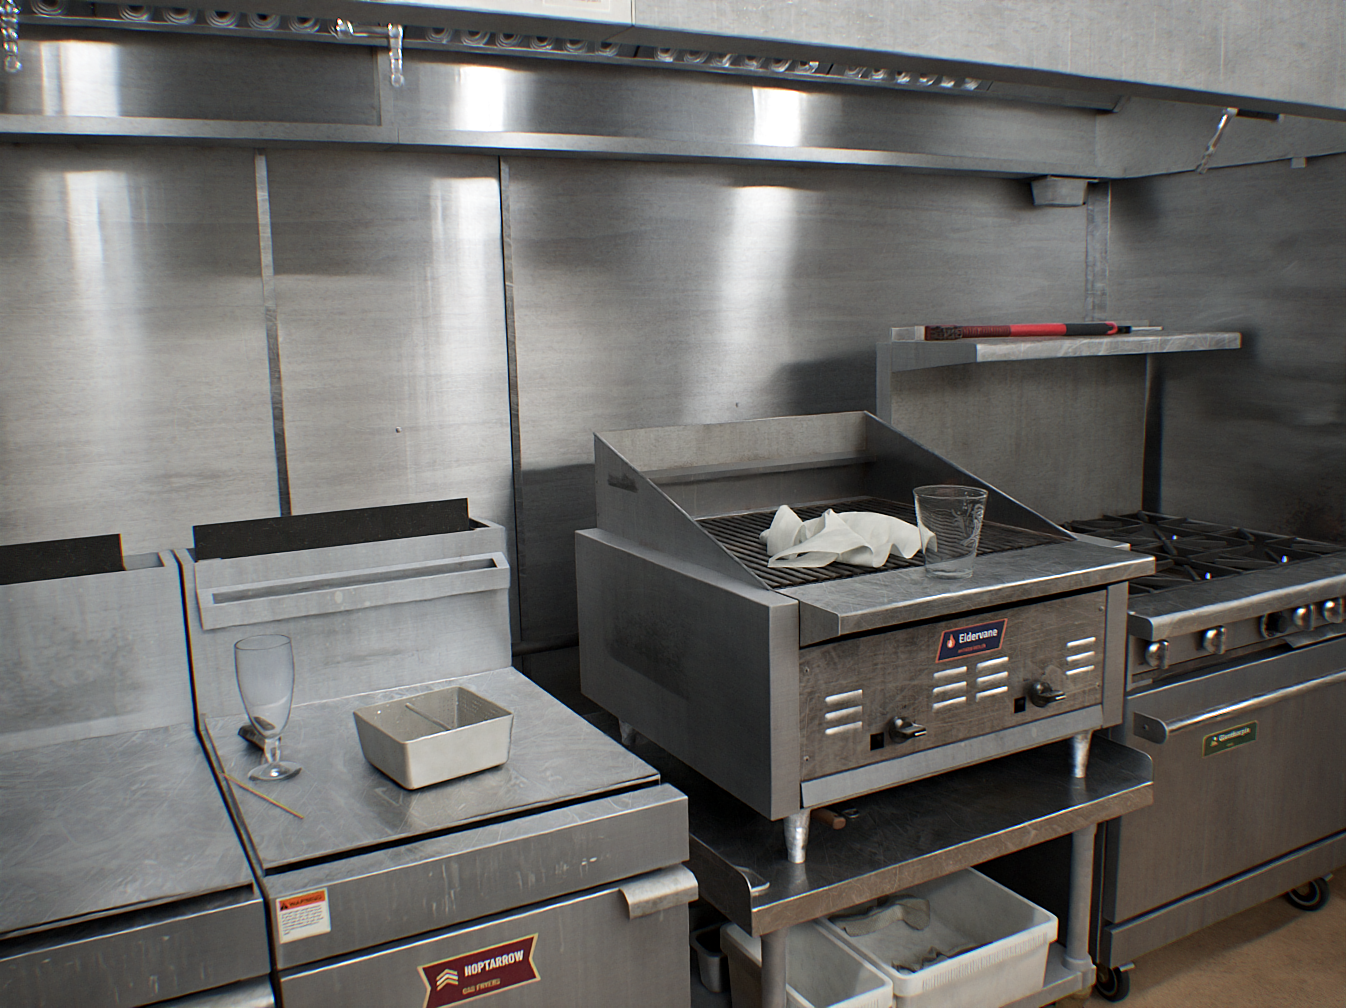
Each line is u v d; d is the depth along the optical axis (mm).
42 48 2063
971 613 2104
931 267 3129
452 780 1528
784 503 2689
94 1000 1158
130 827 1372
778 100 2816
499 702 1829
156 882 1226
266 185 2295
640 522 2285
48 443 2172
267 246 2312
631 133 2643
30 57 2055
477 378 2564
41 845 1325
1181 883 2449
